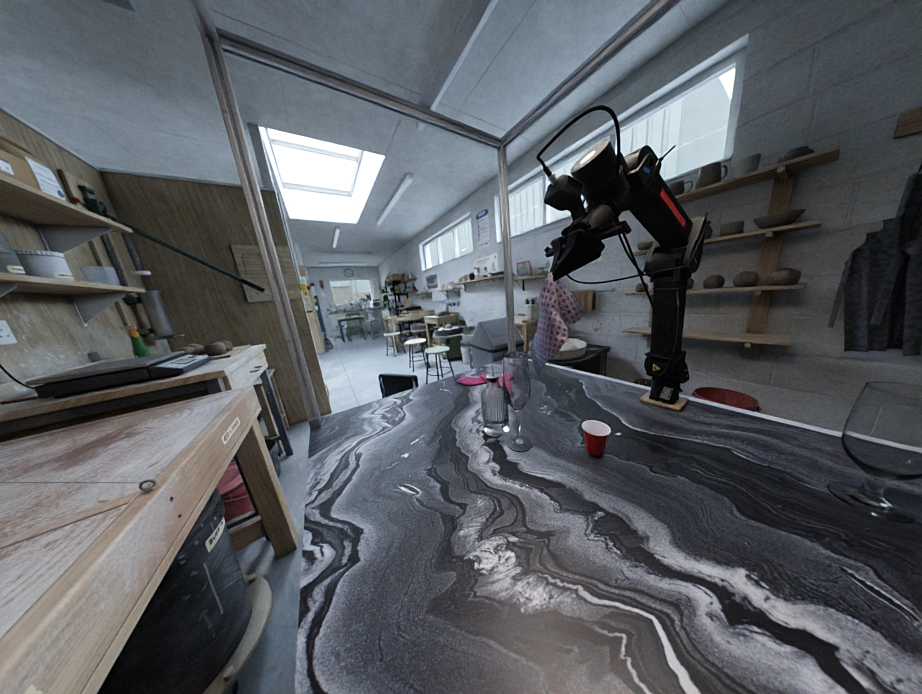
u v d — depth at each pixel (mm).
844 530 289
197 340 1735
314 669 218
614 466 424
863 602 226
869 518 299
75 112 1479
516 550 303
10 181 710
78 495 393
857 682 184
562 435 526
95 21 1049
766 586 245
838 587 239
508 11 1196
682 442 468
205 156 2030
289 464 1609
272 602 847
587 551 294
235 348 1383
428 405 736
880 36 952
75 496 391
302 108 1654
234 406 725
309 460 523
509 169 2715
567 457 457
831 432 460
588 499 364
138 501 365
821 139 1111
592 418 581
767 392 1424
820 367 1249
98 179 1372
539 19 1246
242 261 1803
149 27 1097
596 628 227
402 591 271
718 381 1599
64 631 231
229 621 650
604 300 2125
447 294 4635
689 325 1666
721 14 1270
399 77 1499
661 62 1502
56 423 727
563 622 234
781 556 269
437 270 4798
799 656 199
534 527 330
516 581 270
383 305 8887
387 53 1343
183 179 1579
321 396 2267
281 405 2026
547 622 235
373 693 201
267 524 953
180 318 1670
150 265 1557
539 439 520
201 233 1669
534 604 249
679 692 188
